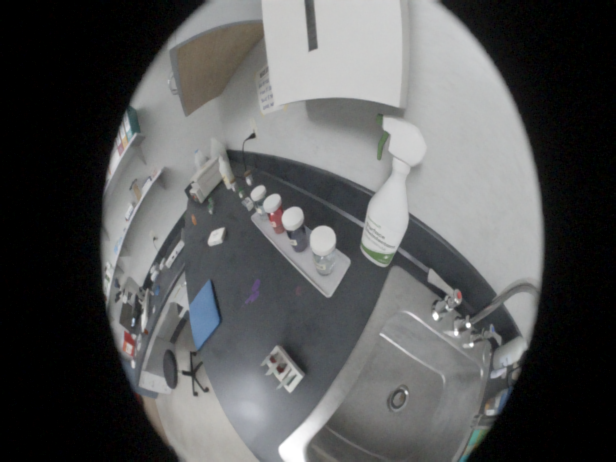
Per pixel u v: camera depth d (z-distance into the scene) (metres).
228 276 0.331
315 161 0.404
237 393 0.166
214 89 0.327
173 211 0.659
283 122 0.379
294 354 0.228
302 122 0.335
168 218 0.618
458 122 0.088
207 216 0.527
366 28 0.051
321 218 0.422
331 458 0.109
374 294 0.282
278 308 0.282
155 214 0.455
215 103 0.613
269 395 0.176
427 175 0.197
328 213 0.432
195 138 0.622
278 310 0.279
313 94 0.163
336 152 0.332
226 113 0.595
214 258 0.372
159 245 0.556
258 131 0.501
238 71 0.291
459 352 0.151
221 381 0.172
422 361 0.298
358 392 0.298
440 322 0.208
